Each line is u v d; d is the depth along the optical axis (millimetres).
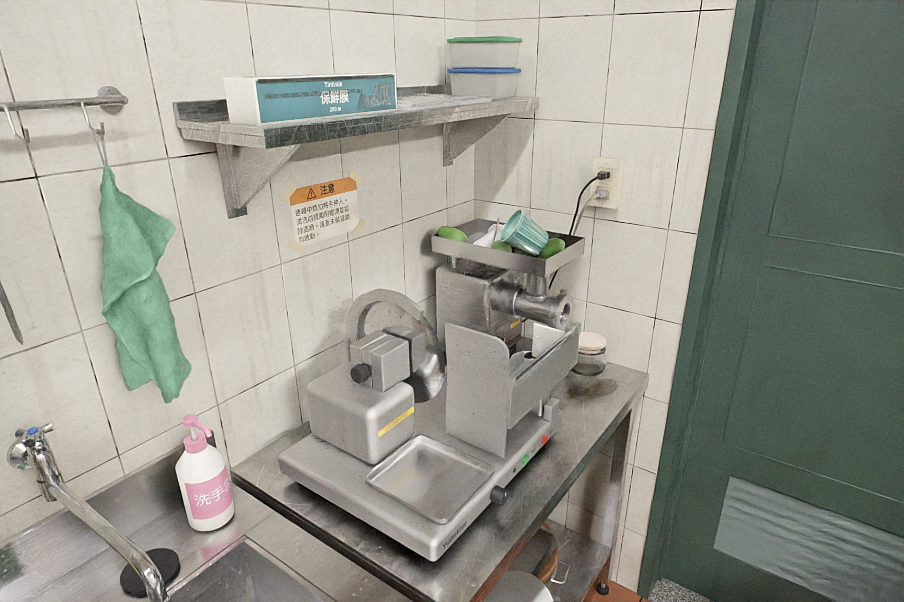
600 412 1447
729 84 1286
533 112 1591
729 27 1256
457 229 1564
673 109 1378
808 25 1261
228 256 1133
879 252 1321
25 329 874
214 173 1068
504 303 1579
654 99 1395
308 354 1373
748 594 1817
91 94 874
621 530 1893
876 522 1519
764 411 1598
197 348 1124
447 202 1693
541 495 1174
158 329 921
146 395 1059
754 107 1373
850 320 1401
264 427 1313
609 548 1843
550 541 1783
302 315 1329
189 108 989
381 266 1517
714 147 1347
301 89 941
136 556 740
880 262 1327
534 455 1292
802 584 1705
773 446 1615
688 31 1305
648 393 1668
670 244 1489
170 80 965
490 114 1341
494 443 1144
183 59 974
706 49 1296
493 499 1101
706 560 1867
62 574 994
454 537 1021
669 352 1588
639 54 1382
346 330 1289
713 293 1558
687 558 1908
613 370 1640
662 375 1623
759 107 1367
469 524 1063
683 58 1329
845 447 1504
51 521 958
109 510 1037
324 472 1137
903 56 1187
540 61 1532
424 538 983
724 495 1754
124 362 951
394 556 1032
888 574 1554
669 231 1479
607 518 1816
